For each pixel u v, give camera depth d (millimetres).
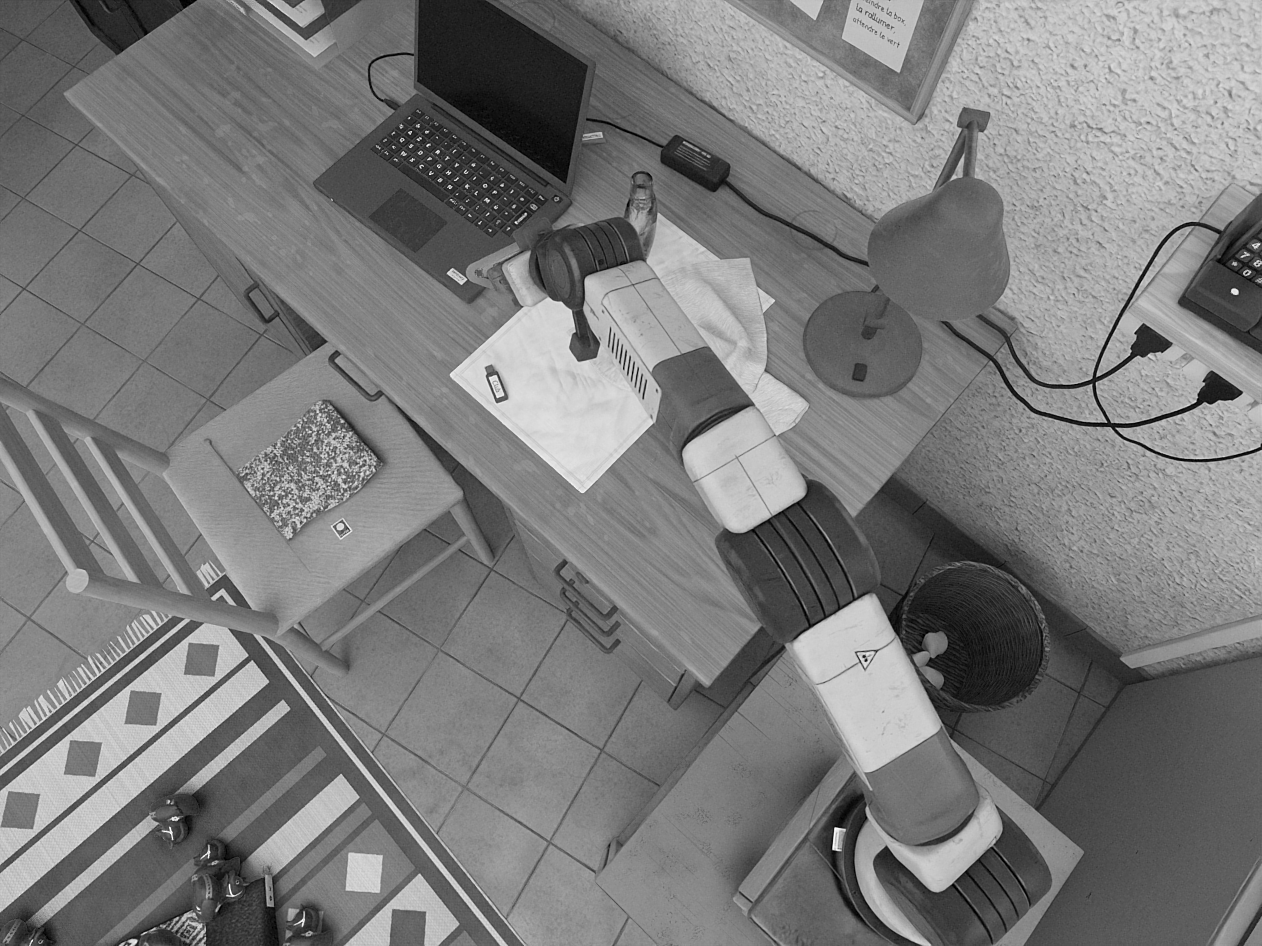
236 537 1455
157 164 1365
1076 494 1484
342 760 1758
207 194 1345
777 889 918
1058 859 1146
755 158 1369
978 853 734
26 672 1822
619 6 1413
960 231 787
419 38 1308
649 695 1807
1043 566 1726
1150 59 879
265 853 1696
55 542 1005
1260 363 828
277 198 1342
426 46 1308
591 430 1204
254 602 1417
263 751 1764
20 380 2064
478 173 1336
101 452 1306
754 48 1266
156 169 1362
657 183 1352
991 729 1783
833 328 1235
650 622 1111
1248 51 809
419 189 1327
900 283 847
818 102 1254
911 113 1121
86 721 1784
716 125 1392
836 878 922
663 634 1105
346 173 1338
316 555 1445
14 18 2474
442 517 1943
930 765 698
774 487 653
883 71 1111
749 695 1222
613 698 1805
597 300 747
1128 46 885
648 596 1122
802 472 1183
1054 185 1071
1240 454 1090
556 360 1242
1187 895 1115
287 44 1448
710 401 672
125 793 1735
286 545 1451
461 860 1696
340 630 1646
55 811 1722
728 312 1236
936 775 701
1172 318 846
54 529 1013
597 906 1667
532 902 1670
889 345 1223
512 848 1703
